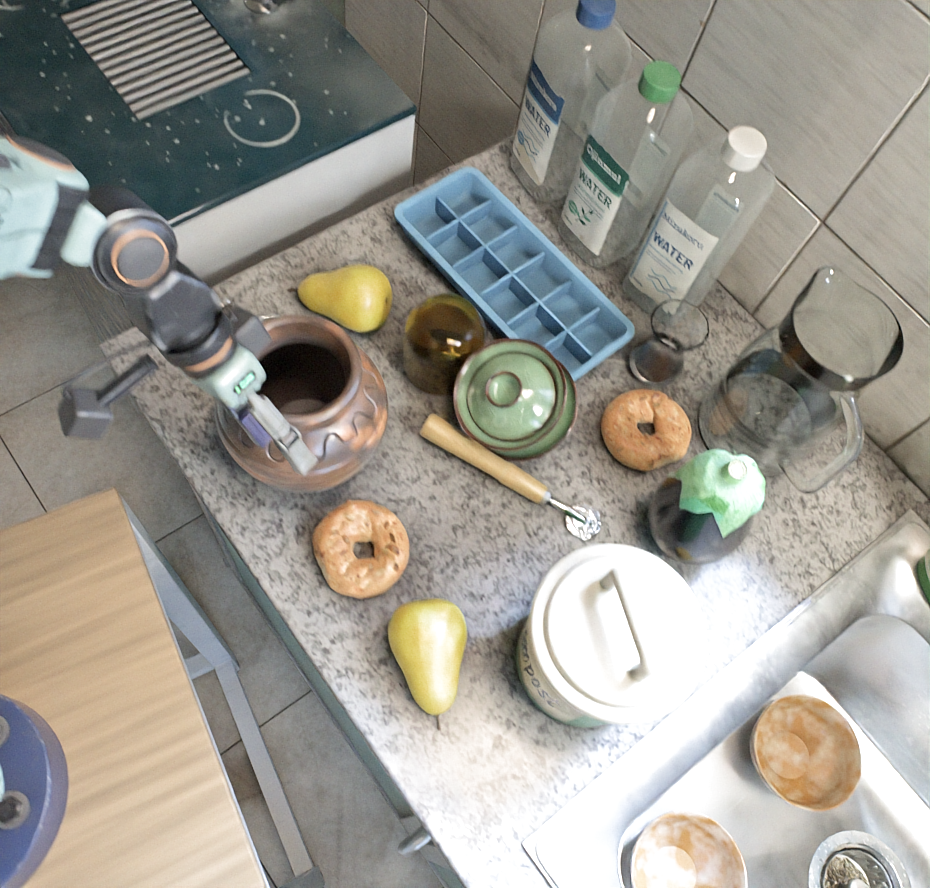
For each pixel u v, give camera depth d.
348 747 1.503
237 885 0.663
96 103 0.858
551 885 0.686
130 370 0.525
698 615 0.655
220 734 1.489
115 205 0.449
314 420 0.665
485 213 0.946
